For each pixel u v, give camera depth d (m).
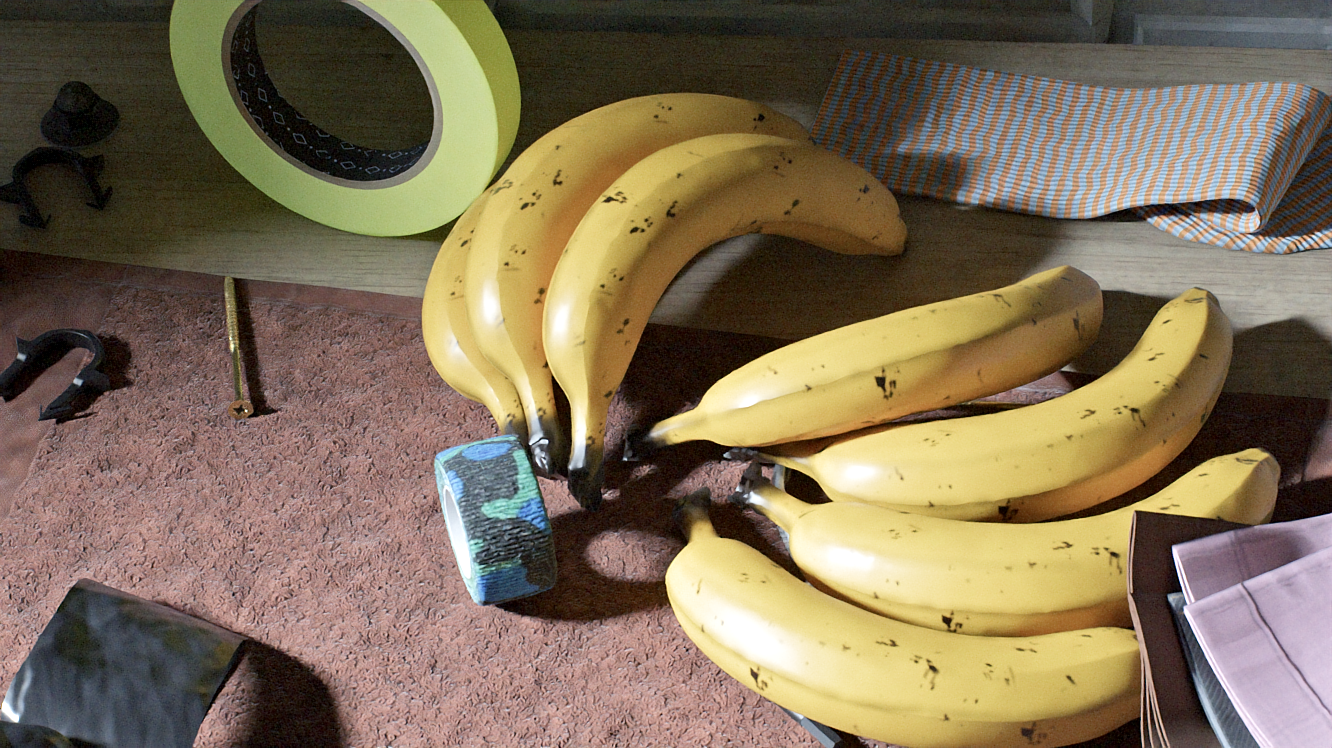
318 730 1.060
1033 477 1.082
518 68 1.297
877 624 1.034
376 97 1.287
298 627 1.091
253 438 1.153
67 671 1.031
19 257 1.222
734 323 1.192
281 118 1.225
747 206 1.147
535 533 1.065
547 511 1.124
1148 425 1.099
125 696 1.028
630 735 1.055
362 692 1.070
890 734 1.027
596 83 1.289
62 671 1.031
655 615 1.090
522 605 1.095
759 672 1.034
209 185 1.254
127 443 1.153
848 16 1.329
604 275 1.114
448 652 1.081
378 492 1.133
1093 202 1.223
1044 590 1.047
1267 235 1.211
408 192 1.208
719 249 1.220
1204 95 1.252
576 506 1.126
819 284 1.205
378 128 1.274
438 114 1.180
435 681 1.073
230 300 1.196
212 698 1.070
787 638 1.029
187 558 1.114
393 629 1.089
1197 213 1.216
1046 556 1.049
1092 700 1.028
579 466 1.114
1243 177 1.201
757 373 1.095
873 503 1.088
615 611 1.092
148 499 1.134
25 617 1.097
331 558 1.112
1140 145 1.238
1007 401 1.155
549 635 1.085
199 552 1.116
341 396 1.166
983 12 1.325
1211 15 1.320
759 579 1.048
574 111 1.278
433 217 1.211
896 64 1.286
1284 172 1.213
